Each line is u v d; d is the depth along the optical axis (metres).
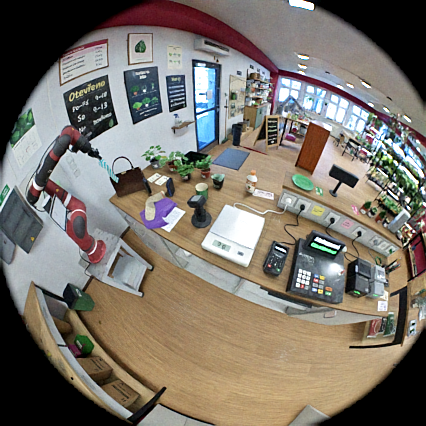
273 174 2.720
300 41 0.903
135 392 0.359
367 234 0.661
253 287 0.989
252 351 0.972
